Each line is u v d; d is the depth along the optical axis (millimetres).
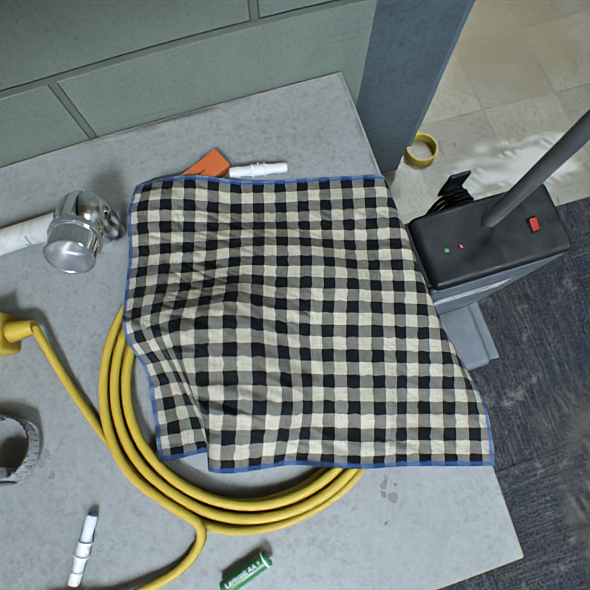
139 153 483
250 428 361
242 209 464
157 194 454
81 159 482
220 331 376
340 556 391
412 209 1453
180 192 453
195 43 410
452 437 412
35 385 427
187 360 373
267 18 407
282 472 408
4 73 374
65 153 484
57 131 463
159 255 440
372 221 461
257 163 467
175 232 446
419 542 393
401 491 403
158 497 387
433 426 415
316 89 500
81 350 435
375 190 468
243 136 487
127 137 488
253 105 496
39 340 419
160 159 481
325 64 491
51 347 424
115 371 414
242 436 360
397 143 1311
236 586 373
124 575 388
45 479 407
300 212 465
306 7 407
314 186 471
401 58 945
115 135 489
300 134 487
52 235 365
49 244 362
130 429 401
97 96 435
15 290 449
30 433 401
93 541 391
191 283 416
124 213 467
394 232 457
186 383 391
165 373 416
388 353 414
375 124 1174
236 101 497
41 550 393
